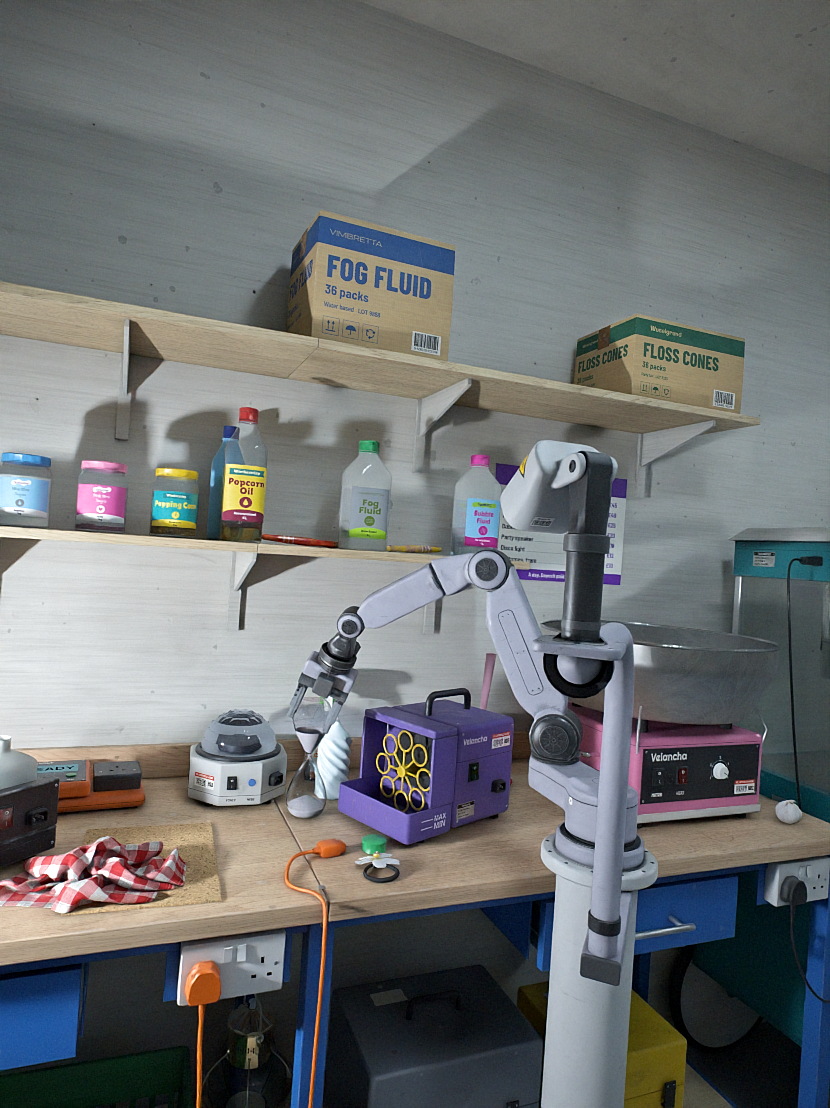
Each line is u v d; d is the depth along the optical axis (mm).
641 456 1993
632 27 1701
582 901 990
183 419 1549
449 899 1118
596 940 801
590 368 1811
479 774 1358
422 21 1728
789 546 1850
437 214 1763
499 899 1192
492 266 1822
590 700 1488
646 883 971
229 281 1580
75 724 1482
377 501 1500
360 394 1698
